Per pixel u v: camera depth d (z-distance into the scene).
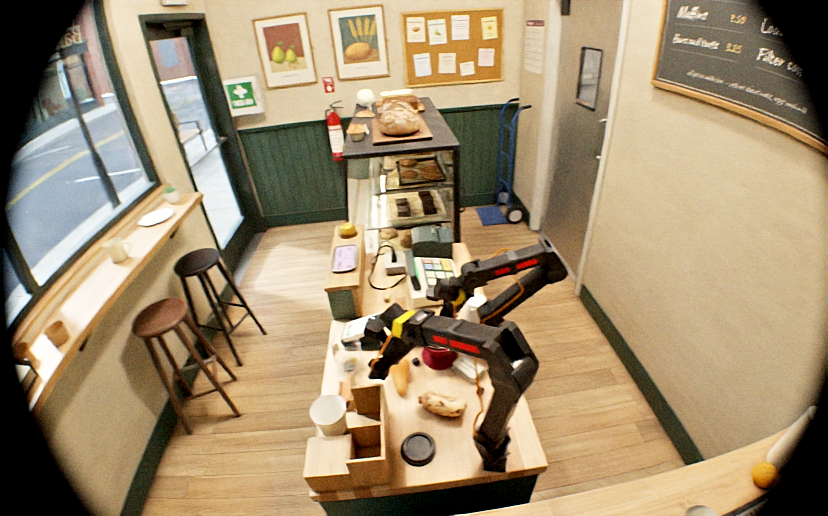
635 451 1.746
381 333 0.931
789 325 1.092
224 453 1.874
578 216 2.782
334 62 3.227
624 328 2.193
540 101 3.075
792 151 1.016
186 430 1.947
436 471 0.889
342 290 1.303
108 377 1.580
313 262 3.392
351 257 1.433
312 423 2.020
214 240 2.825
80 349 1.421
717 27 1.211
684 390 1.678
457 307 1.152
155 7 2.120
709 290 1.484
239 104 3.208
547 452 1.797
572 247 2.941
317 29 3.062
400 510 0.936
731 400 1.377
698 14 1.289
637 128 1.857
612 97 2.017
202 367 1.848
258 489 1.710
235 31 2.984
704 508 0.653
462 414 1.019
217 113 3.220
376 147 1.552
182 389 2.153
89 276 1.495
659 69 1.594
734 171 1.285
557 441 1.841
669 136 1.626
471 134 3.718
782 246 1.107
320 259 3.427
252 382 2.277
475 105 3.564
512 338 0.708
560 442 1.835
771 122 1.060
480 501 0.955
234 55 3.088
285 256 3.510
